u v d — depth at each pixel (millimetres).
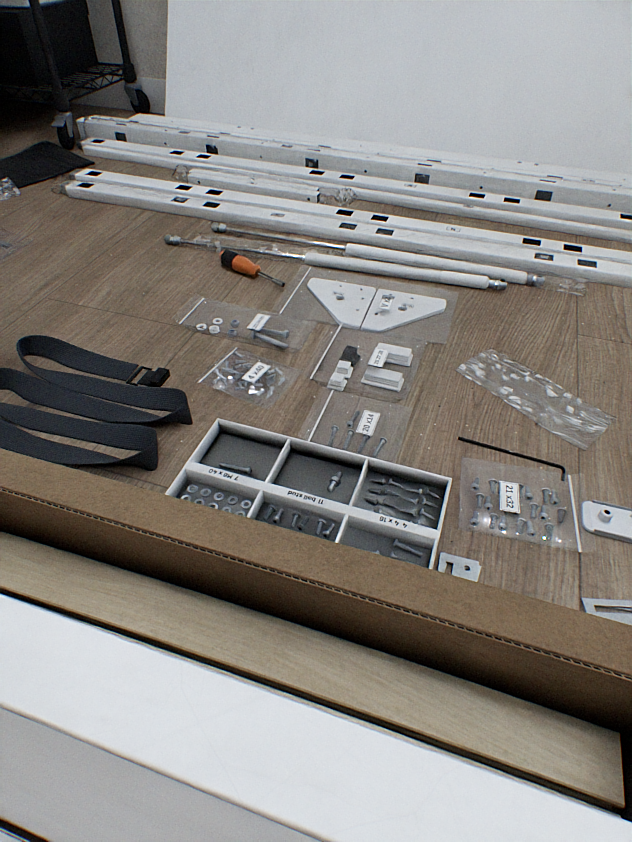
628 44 1312
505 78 1404
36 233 1201
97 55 1807
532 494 693
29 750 153
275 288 1046
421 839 106
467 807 110
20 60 1508
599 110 1369
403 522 628
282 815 109
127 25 1717
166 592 516
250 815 114
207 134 1508
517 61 1385
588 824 108
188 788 116
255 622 497
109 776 139
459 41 1407
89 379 844
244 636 487
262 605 513
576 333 949
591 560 625
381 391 787
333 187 1357
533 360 893
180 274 1080
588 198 1271
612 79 1342
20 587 521
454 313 990
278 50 1535
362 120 1530
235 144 1474
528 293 1043
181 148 1536
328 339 929
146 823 174
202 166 1408
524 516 667
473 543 640
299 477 704
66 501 522
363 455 710
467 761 424
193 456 700
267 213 1229
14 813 345
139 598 512
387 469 700
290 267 1105
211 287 1046
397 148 1446
